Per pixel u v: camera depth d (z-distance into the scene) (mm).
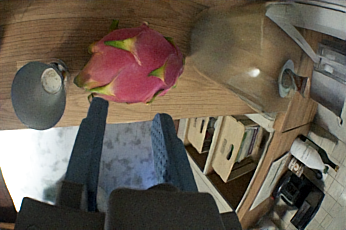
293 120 555
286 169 818
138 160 404
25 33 125
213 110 301
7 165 243
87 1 147
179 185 68
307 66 462
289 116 512
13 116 149
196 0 203
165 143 85
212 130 1443
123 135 358
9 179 254
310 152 578
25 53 134
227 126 923
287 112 488
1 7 94
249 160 1175
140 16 182
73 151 57
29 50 135
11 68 130
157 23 195
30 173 280
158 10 188
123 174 400
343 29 118
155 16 190
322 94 497
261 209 896
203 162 1222
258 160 1124
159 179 83
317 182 745
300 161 691
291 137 623
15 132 236
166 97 245
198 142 1198
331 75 312
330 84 436
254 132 1041
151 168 434
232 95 310
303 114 615
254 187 660
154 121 107
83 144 62
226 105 312
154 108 244
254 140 1086
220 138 982
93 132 69
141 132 376
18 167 260
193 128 1251
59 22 142
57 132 284
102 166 363
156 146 95
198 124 1189
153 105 241
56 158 302
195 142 1234
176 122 1452
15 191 270
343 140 589
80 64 173
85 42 166
